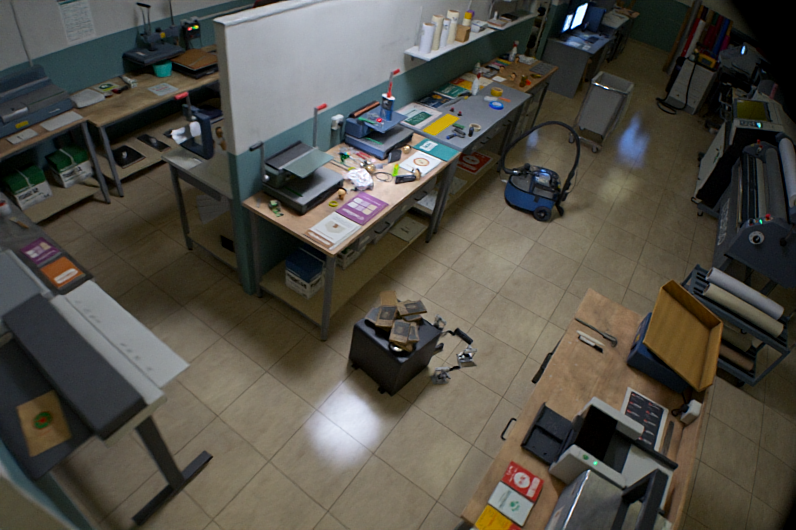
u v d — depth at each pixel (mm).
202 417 2817
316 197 2820
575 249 4094
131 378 1894
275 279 3409
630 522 1415
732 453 2729
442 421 2867
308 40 2572
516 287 3717
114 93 4127
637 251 4133
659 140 5863
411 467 2656
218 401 2898
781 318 2901
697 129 6308
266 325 3335
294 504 2486
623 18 7259
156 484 2521
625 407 1963
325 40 2685
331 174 2939
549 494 1695
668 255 4123
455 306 3544
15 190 3710
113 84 4270
